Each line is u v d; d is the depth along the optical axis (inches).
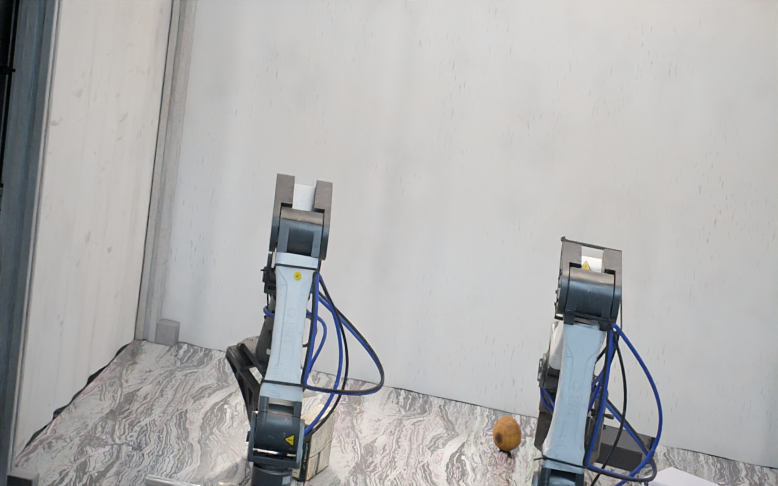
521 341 152.65
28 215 114.87
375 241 153.00
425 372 153.91
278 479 118.30
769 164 148.49
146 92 146.70
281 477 118.36
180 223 154.41
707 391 151.76
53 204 125.39
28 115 114.22
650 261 150.65
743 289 150.16
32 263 116.31
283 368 119.29
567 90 149.43
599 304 114.65
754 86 147.89
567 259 116.24
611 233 150.70
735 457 152.05
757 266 149.74
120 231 145.00
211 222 154.02
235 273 154.56
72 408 135.91
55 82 121.59
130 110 143.01
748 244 149.60
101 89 133.23
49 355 130.30
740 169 148.95
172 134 151.56
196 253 154.76
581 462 116.80
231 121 152.60
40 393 129.78
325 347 154.58
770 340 150.42
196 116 153.06
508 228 151.49
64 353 134.81
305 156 152.43
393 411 148.39
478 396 153.80
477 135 150.80
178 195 154.02
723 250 150.01
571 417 116.24
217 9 151.63
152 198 152.49
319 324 154.41
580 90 149.41
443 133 151.12
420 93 150.71
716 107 148.30
